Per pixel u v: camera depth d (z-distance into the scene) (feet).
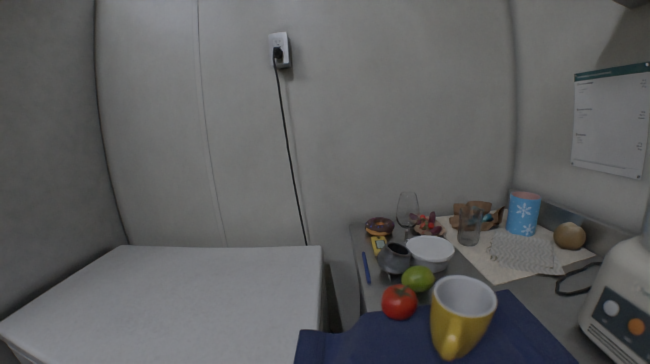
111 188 2.641
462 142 2.419
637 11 0.695
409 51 2.202
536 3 1.594
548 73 1.714
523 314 0.983
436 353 0.902
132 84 2.333
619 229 1.075
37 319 1.066
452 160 2.475
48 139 1.692
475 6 2.017
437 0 2.034
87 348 0.969
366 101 2.353
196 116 2.430
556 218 1.734
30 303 1.208
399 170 2.523
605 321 0.586
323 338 1.255
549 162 1.885
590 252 1.299
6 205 1.214
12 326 0.909
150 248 2.478
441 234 2.045
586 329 0.681
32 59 1.373
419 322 1.118
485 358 0.805
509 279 1.296
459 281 0.979
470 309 0.948
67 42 1.760
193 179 2.615
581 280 1.073
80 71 2.027
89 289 1.572
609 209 1.214
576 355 0.640
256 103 2.386
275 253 2.324
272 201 2.652
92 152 2.325
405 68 2.250
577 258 1.286
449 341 0.685
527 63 1.968
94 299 1.451
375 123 2.407
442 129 2.394
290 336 1.261
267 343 1.207
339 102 2.365
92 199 2.305
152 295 1.606
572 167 1.596
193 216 2.735
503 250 1.630
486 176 2.505
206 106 2.400
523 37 1.922
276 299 1.615
